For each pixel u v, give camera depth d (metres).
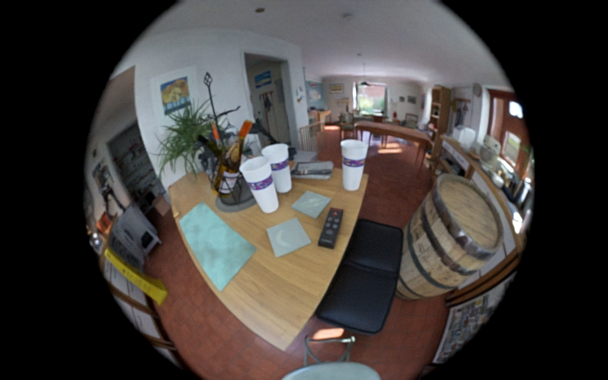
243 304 0.181
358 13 0.452
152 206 1.746
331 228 0.323
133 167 1.211
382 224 0.630
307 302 0.193
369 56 1.784
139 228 0.875
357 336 0.449
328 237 0.302
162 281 0.590
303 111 2.217
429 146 2.635
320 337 0.490
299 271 0.255
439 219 0.371
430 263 0.363
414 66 1.555
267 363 0.248
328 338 0.477
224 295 0.190
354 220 0.359
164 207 1.652
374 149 3.047
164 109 0.472
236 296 0.194
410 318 0.424
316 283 0.228
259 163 0.389
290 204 0.442
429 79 1.837
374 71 2.994
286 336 0.128
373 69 2.780
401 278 0.552
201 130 0.732
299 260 0.278
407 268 0.514
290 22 0.702
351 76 4.175
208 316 0.510
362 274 0.431
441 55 0.552
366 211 1.491
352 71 3.402
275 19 0.593
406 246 0.581
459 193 0.409
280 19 0.610
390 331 0.400
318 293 0.209
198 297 0.644
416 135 1.607
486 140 0.397
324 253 0.288
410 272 0.482
